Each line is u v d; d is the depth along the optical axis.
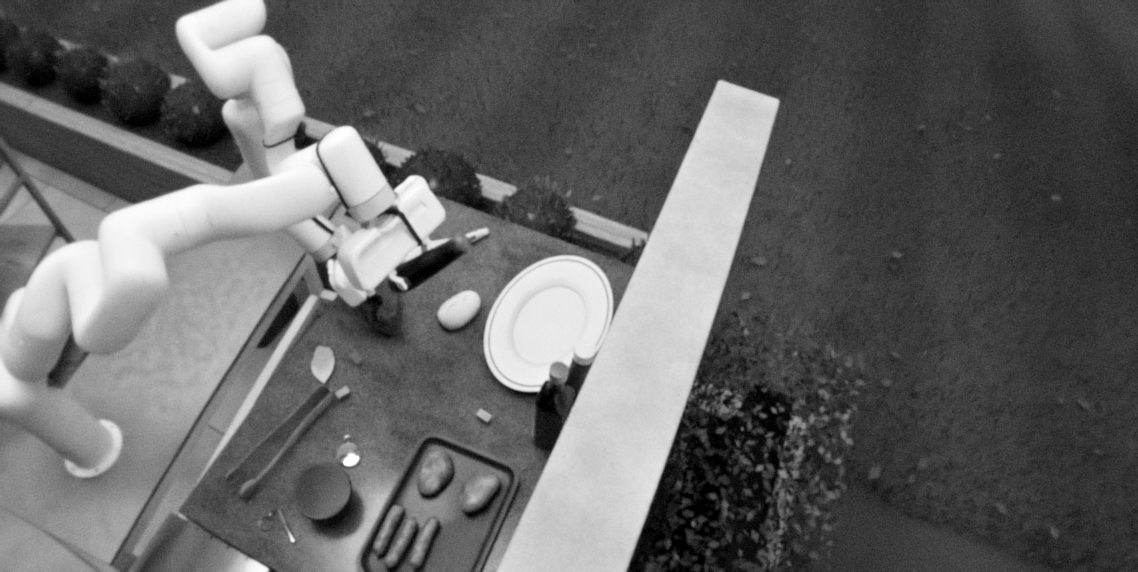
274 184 0.805
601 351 0.759
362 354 1.294
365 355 1.294
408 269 1.017
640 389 0.732
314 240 1.156
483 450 1.191
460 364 1.300
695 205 0.922
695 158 0.986
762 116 1.072
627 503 0.648
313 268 2.116
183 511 1.059
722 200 0.933
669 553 1.124
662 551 1.619
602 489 0.656
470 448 1.172
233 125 1.313
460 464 1.168
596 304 1.393
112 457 1.107
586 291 1.416
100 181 2.673
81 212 2.636
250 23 1.078
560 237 2.024
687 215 0.908
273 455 1.144
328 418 1.202
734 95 1.103
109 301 0.745
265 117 1.082
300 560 1.034
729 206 0.927
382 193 0.931
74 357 2.122
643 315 0.795
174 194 0.809
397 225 0.983
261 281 1.403
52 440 0.979
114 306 0.752
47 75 2.607
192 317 1.328
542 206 1.986
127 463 1.114
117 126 2.487
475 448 1.173
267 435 1.167
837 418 1.276
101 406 1.178
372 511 1.100
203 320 1.326
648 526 1.460
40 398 0.908
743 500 1.267
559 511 0.638
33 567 1.721
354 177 0.897
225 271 1.412
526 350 1.325
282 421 1.188
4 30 2.574
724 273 0.847
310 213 0.843
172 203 0.795
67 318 0.828
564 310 1.393
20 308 0.786
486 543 1.067
